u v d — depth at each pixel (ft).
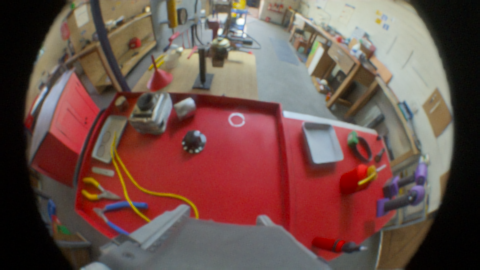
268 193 0.888
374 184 1.005
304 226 0.788
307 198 0.915
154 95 0.971
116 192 0.685
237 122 1.174
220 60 1.314
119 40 4.583
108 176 0.727
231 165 0.969
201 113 1.178
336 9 5.683
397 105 2.354
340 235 0.719
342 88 4.590
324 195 0.934
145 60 6.266
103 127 0.890
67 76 1.240
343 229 0.749
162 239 0.179
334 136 1.185
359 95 5.657
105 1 1.778
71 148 1.252
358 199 0.909
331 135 1.227
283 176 0.957
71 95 1.483
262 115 1.252
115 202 0.641
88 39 2.116
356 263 1.832
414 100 1.858
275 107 1.275
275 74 6.519
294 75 6.818
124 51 5.454
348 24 5.139
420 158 1.215
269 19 13.867
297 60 8.098
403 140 2.604
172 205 0.753
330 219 0.813
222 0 2.313
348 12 4.607
